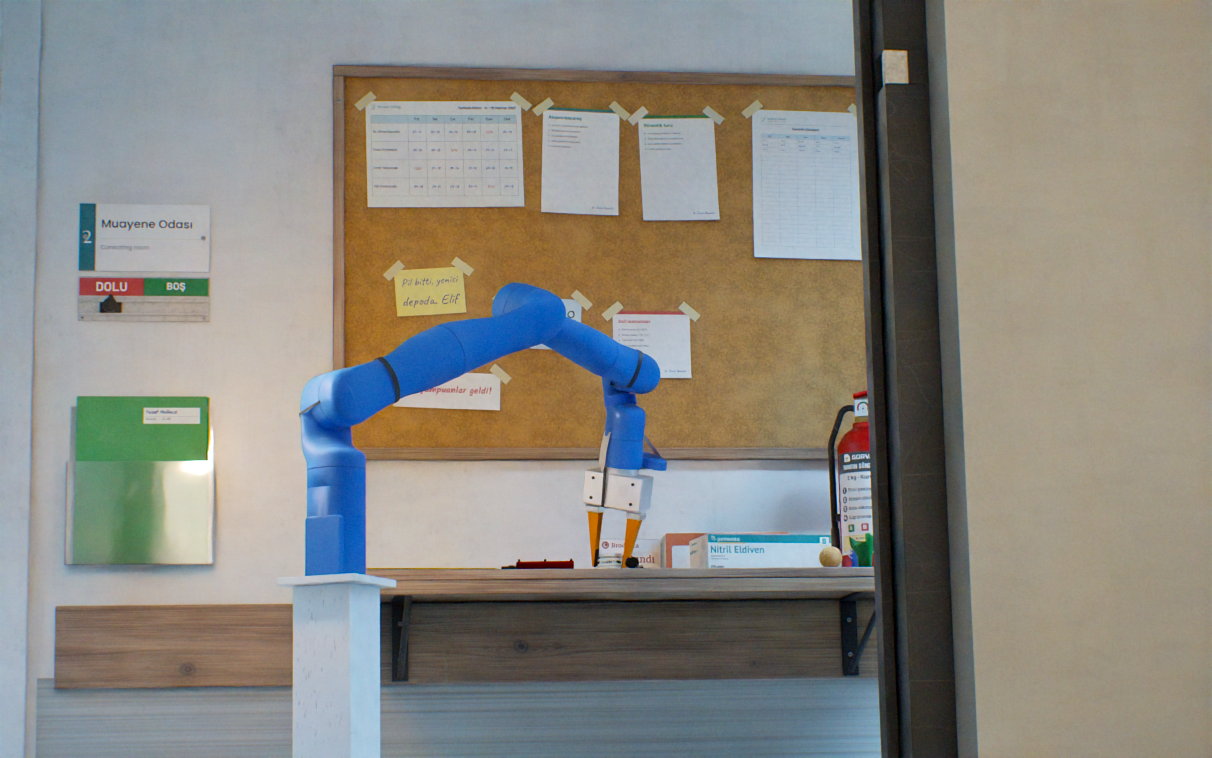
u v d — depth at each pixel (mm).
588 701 4659
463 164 4802
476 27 4864
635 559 4329
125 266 4684
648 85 4880
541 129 4836
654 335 4792
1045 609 2382
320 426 3971
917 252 2502
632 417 4460
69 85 4738
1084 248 2452
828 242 4870
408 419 4701
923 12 2548
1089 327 2439
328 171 4774
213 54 4785
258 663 4577
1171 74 2497
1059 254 2448
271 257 4730
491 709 4633
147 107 4750
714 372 4795
